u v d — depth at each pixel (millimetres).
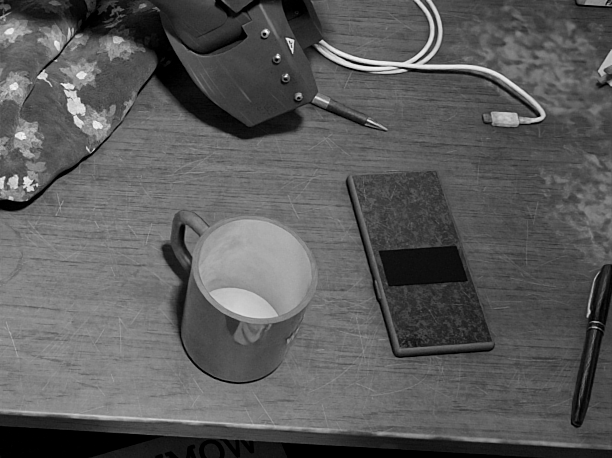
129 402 785
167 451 1044
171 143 917
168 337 815
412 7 1014
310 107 943
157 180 895
